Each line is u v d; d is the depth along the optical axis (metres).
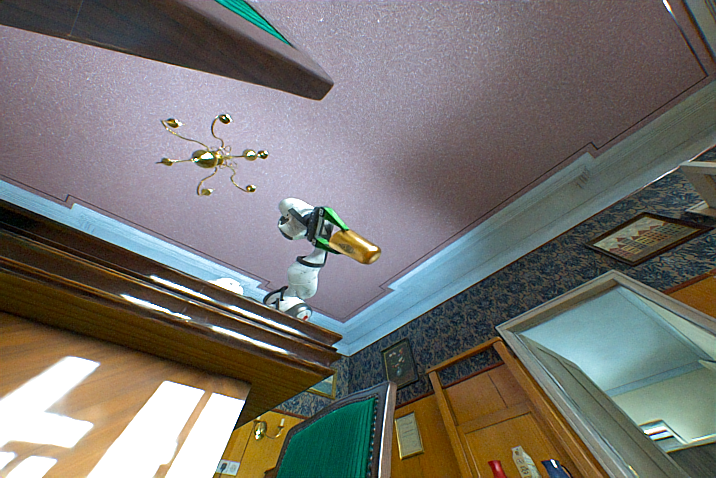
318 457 0.544
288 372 0.209
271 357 0.200
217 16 0.107
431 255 2.899
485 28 1.781
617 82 1.975
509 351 2.125
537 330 3.459
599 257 2.140
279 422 2.438
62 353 0.161
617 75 1.949
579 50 1.859
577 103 2.052
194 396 0.183
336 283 3.121
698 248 1.708
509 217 2.599
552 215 2.620
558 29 1.790
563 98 2.031
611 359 3.885
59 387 0.148
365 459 0.463
